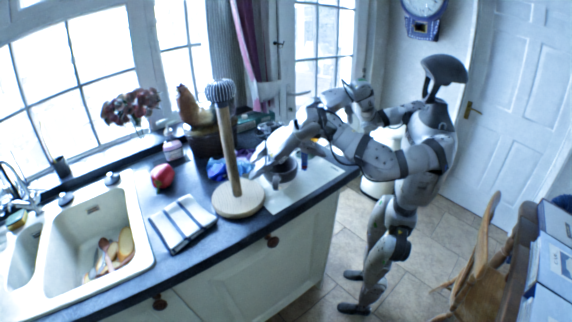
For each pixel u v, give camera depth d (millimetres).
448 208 1715
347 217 1731
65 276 418
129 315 396
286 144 500
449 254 1317
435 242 1430
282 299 936
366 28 1469
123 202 684
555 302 259
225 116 480
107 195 638
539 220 584
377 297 890
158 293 400
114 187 651
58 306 268
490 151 1374
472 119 1429
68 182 624
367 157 446
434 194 599
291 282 891
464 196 1663
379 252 728
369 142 458
